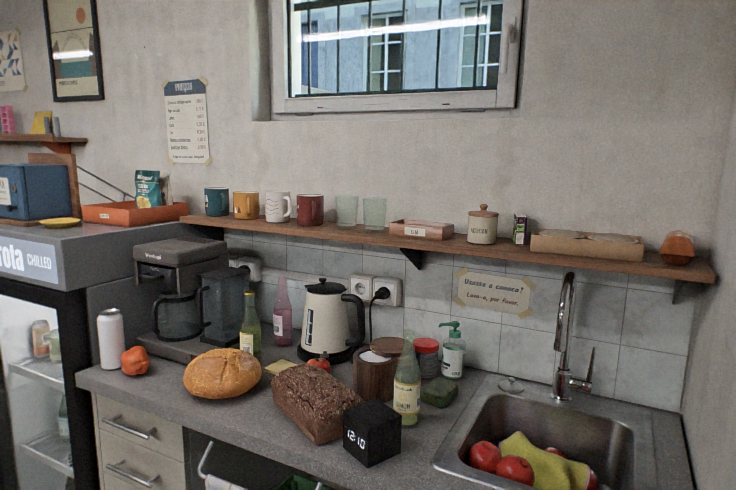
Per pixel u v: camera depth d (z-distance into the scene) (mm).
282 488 1483
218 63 1724
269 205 1542
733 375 800
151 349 1497
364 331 1464
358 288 1575
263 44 1709
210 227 1770
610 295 1252
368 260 1565
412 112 1528
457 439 1094
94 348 1452
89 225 1563
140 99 1932
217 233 1804
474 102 1414
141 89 1921
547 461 1131
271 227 1477
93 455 1487
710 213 1133
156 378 1363
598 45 1181
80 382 1381
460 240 1299
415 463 1011
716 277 1023
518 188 1321
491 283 1389
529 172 1301
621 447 1175
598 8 1168
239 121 1723
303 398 1108
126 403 1296
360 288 1572
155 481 1361
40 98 2227
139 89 1926
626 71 1163
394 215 1505
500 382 1355
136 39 1888
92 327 1439
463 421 1167
